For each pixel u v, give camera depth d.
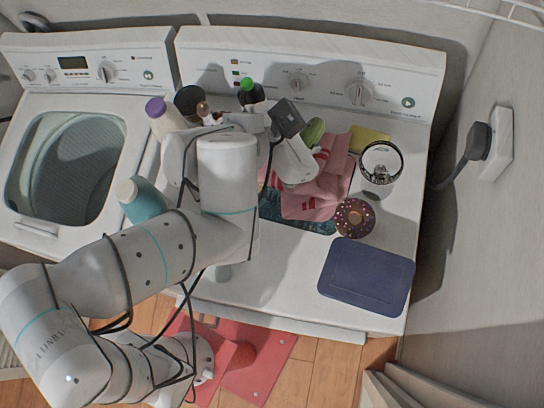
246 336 1.846
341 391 1.797
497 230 0.769
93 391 0.430
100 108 1.139
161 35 1.008
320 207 1.047
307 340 1.857
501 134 0.738
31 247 1.022
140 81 1.124
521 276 0.607
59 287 0.448
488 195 0.868
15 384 1.746
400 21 1.058
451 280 1.089
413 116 1.106
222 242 0.667
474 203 0.980
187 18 1.143
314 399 1.787
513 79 0.771
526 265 0.595
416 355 1.389
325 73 1.039
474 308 0.829
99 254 0.491
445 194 1.389
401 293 0.904
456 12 0.978
